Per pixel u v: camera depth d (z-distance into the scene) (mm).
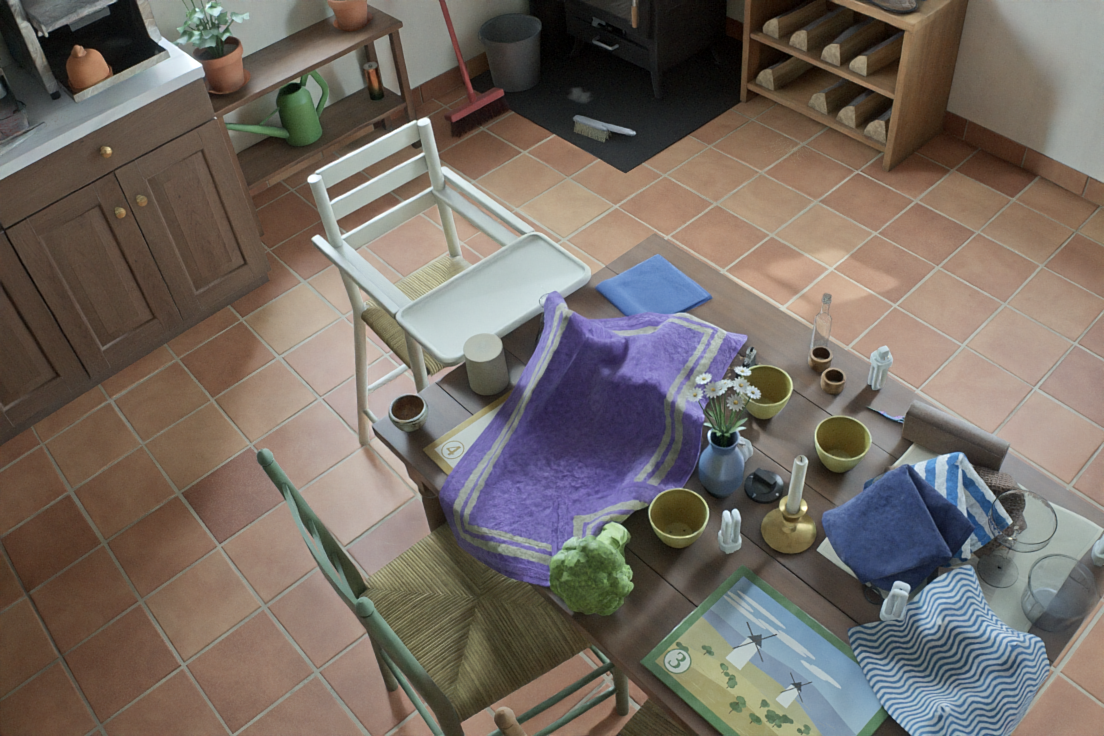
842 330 3023
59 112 2616
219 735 2275
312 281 3393
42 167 2564
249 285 3364
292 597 2531
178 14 3182
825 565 1627
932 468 1633
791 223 3393
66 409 3070
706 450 1694
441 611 1955
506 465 1820
